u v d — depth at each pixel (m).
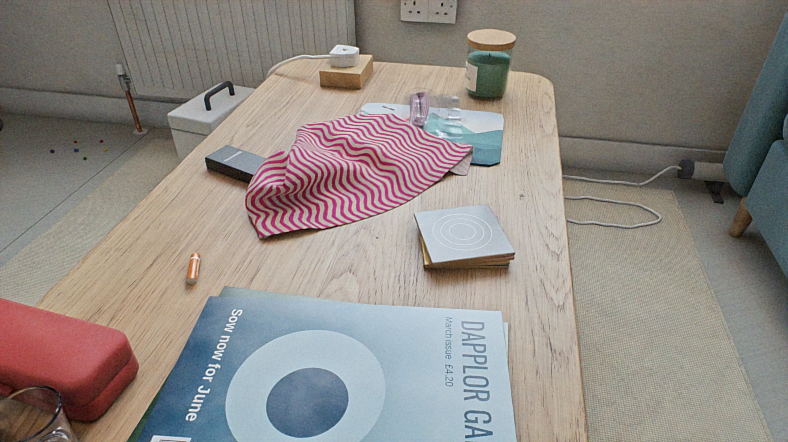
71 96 1.798
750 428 0.896
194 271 0.572
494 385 0.456
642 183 1.491
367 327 0.508
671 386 0.963
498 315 0.521
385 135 0.776
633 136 1.513
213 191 0.715
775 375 0.992
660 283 1.180
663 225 1.352
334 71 0.984
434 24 1.436
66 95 1.800
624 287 1.170
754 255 1.270
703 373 0.986
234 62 1.513
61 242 1.296
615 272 1.209
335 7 1.366
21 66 1.780
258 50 1.477
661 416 0.914
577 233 1.325
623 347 1.035
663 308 1.119
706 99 1.414
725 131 1.454
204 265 0.595
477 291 0.562
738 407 0.929
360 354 0.482
